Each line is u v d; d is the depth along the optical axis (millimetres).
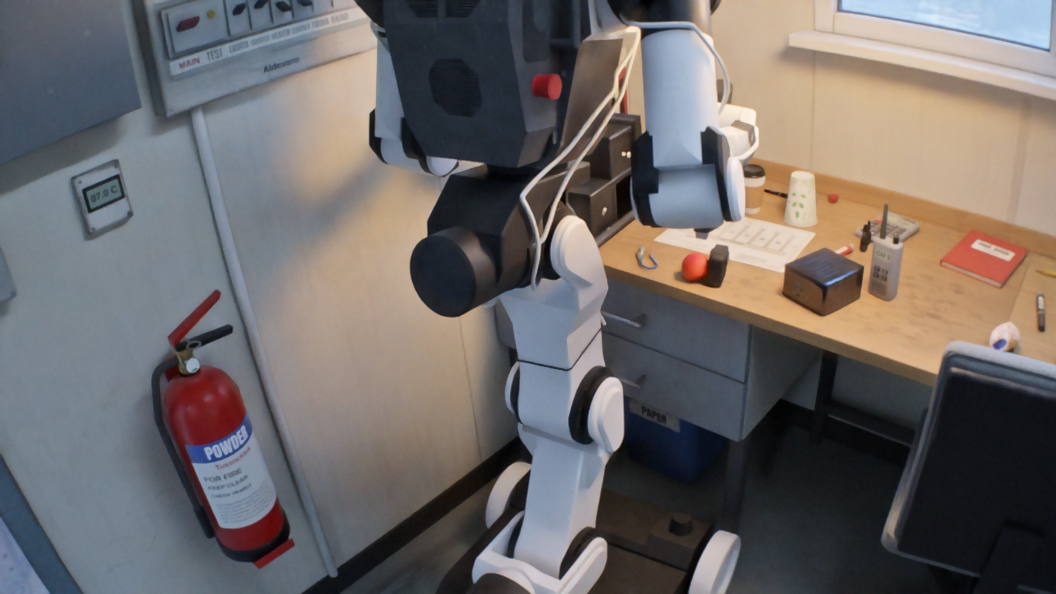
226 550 1374
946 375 967
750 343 1451
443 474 1981
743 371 1476
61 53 930
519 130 947
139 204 1193
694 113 868
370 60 1459
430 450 1917
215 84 1183
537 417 1357
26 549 1152
